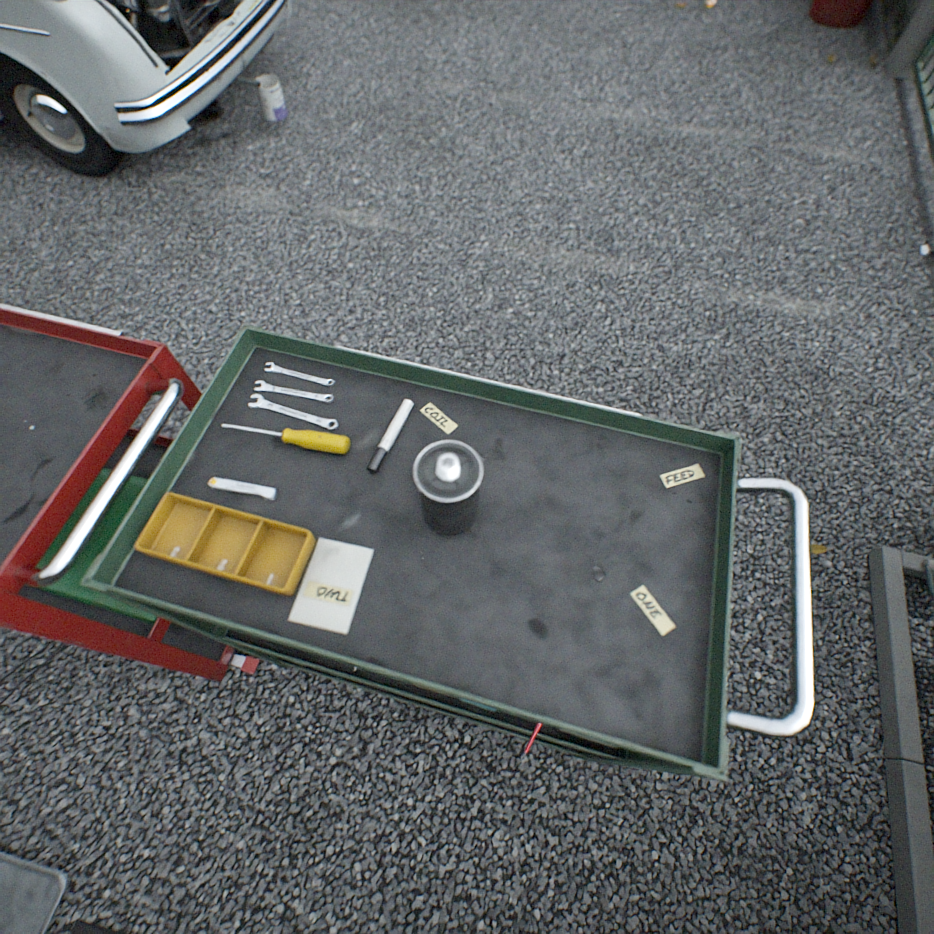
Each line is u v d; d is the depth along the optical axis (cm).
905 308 201.0
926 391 182.7
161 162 241.0
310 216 223.4
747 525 159.5
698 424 176.2
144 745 131.5
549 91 269.6
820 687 137.9
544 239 217.7
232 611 65.3
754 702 136.1
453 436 77.3
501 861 120.6
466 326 196.0
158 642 96.6
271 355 84.2
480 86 271.1
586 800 126.1
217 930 114.9
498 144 248.7
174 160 242.0
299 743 131.7
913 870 114.7
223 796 126.5
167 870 119.2
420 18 304.7
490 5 312.4
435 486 60.3
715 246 216.4
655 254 213.9
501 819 124.6
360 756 130.5
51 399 80.0
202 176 236.7
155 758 130.1
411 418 78.7
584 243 217.2
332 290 204.3
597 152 245.3
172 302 200.6
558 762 130.1
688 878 119.5
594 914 116.5
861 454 171.1
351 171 238.5
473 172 238.0
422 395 80.6
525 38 294.5
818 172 239.7
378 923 115.4
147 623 99.2
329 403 79.8
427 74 276.3
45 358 83.7
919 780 122.5
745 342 192.6
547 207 227.4
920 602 146.0
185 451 74.7
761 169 239.8
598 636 64.1
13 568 65.1
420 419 78.6
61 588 101.0
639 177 237.1
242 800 126.1
